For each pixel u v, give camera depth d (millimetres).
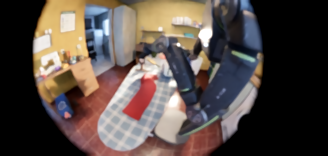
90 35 3040
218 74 88
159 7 1938
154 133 444
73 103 587
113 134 108
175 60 219
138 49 2265
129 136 114
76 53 1017
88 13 2214
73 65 670
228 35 64
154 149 301
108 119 158
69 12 586
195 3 1437
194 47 506
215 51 145
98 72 1814
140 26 2419
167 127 479
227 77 68
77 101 703
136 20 2394
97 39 3077
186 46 2046
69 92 764
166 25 2078
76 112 492
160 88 347
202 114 105
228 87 63
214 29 122
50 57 325
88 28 2502
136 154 221
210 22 135
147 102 258
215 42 134
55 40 469
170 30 2085
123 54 2129
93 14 2595
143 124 164
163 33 2200
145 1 2012
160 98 283
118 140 91
